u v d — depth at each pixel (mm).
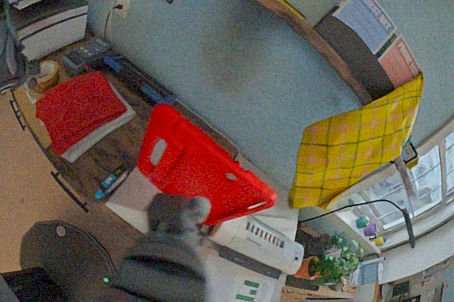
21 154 594
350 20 212
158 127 260
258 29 396
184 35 472
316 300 983
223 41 450
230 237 409
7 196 407
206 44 472
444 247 298
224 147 629
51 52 371
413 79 196
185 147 263
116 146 415
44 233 406
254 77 491
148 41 521
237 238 414
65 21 337
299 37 371
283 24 365
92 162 356
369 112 223
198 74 549
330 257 508
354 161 270
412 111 211
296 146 589
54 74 325
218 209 371
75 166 323
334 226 818
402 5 174
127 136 448
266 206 272
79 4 336
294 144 588
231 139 680
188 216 198
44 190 640
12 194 446
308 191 352
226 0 367
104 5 452
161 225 115
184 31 463
